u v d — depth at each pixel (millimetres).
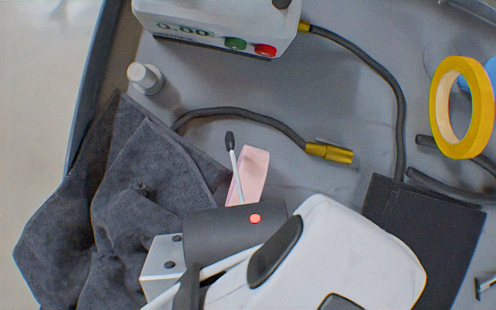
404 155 422
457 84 405
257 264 147
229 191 394
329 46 409
